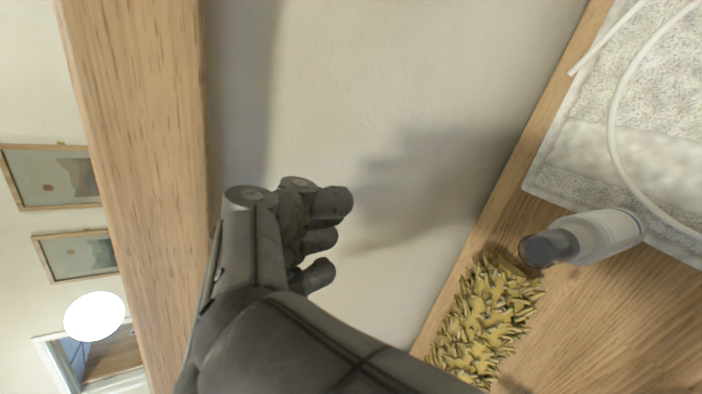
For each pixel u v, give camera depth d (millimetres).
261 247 65
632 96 189
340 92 176
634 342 199
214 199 174
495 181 316
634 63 184
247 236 70
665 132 177
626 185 191
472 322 274
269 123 165
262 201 86
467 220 332
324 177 204
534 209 251
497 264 254
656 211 180
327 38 156
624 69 191
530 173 249
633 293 198
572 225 160
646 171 186
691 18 165
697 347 174
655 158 182
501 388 291
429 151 241
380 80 184
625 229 169
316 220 135
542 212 246
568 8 229
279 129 170
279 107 163
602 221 162
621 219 174
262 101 157
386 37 171
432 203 282
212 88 143
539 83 262
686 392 179
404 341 438
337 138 192
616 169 195
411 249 309
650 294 191
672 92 173
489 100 242
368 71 177
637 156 189
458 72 211
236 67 143
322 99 173
